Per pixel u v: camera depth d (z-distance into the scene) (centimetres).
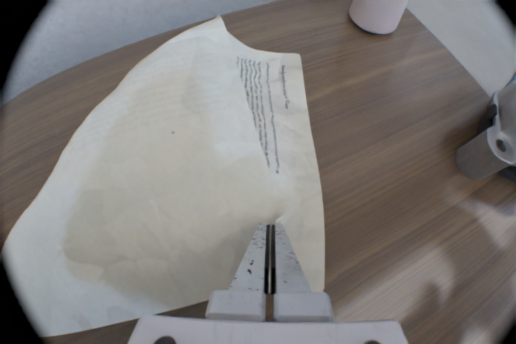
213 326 6.5
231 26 24.4
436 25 27.8
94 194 13.2
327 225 17.5
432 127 21.4
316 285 15.8
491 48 27.5
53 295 12.9
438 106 22.4
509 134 16.9
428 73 24.0
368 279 16.3
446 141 21.0
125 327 14.2
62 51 21.4
